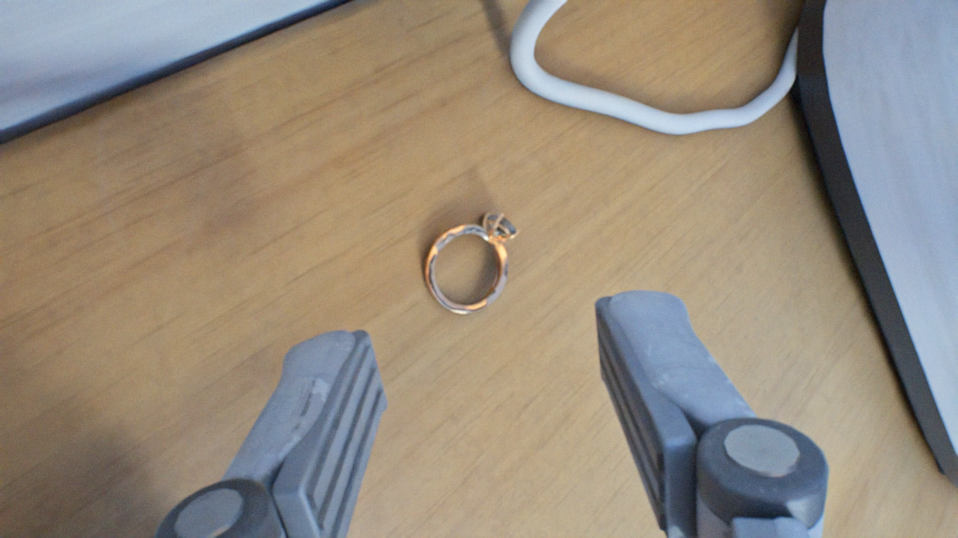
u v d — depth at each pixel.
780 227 0.218
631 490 0.172
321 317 0.124
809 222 0.229
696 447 0.062
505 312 0.150
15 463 0.096
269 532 0.061
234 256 0.115
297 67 0.123
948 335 0.226
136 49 0.097
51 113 0.104
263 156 0.119
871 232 0.221
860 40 0.195
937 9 0.177
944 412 0.248
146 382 0.106
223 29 0.112
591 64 0.169
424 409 0.136
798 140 0.227
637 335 0.081
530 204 0.155
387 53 0.134
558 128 0.161
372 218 0.131
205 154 0.113
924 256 0.213
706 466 0.057
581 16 0.167
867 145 0.205
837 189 0.222
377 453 0.130
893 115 0.195
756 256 0.209
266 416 0.078
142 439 0.106
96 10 0.076
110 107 0.105
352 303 0.128
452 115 0.143
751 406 0.205
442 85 0.142
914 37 0.183
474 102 0.147
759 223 0.211
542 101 0.159
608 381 0.091
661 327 0.082
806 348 0.225
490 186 0.149
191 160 0.112
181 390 0.109
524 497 0.151
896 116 0.194
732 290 0.201
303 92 0.124
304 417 0.075
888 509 0.257
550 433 0.156
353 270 0.128
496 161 0.150
